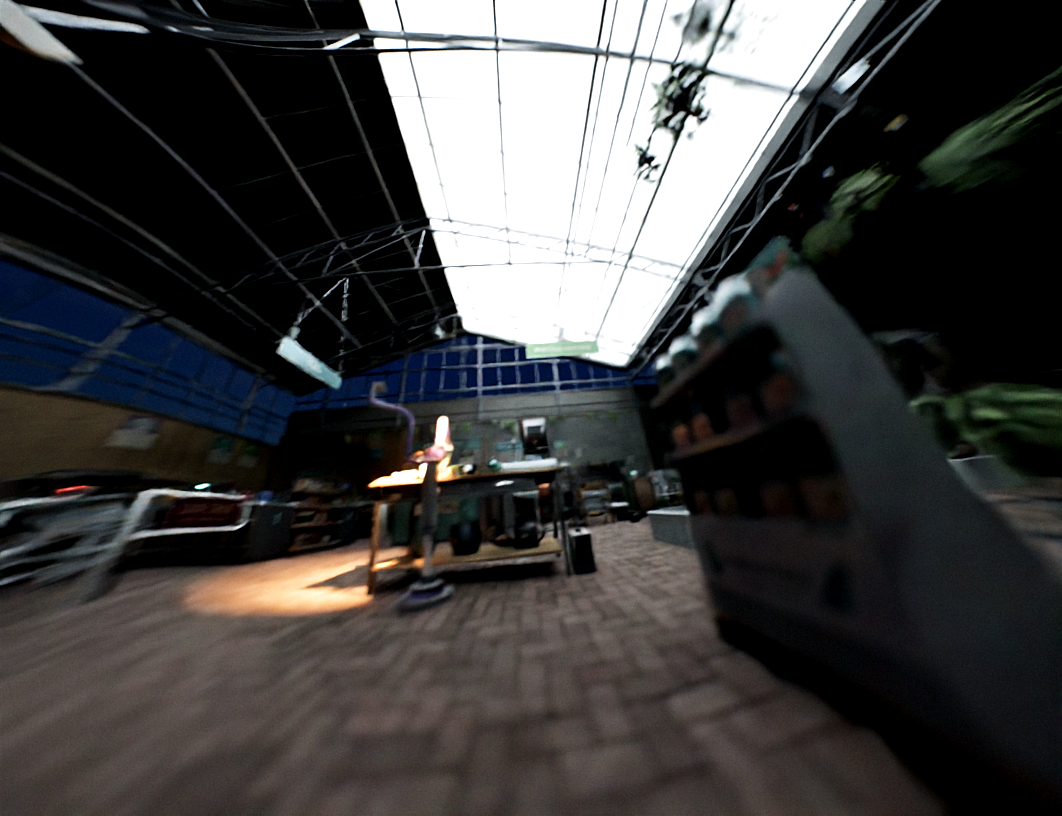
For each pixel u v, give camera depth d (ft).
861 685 1.255
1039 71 11.978
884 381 1.786
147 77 8.523
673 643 2.624
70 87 8.376
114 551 5.930
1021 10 9.754
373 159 13.810
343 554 11.798
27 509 10.099
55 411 10.655
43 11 7.693
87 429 11.324
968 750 0.977
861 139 11.784
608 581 5.093
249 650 2.861
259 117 10.012
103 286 11.950
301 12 8.580
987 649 1.056
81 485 11.083
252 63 9.005
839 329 2.005
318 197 14.183
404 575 7.146
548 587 5.169
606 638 2.955
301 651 2.901
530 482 6.684
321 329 22.231
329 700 2.056
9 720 2.361
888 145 13.210
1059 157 4.823
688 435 3.143
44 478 10.326
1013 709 0.977
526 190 15.402
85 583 5.576
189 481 15.452
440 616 4.085
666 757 1.356
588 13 8.161
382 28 9.482
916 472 1.454
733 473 2.506
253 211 12.967
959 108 13.191
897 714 1.133
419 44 9.792
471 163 14.538
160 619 3.883
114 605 4.879
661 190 13.507
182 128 9.423
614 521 15.471
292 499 12.264
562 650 2.806
